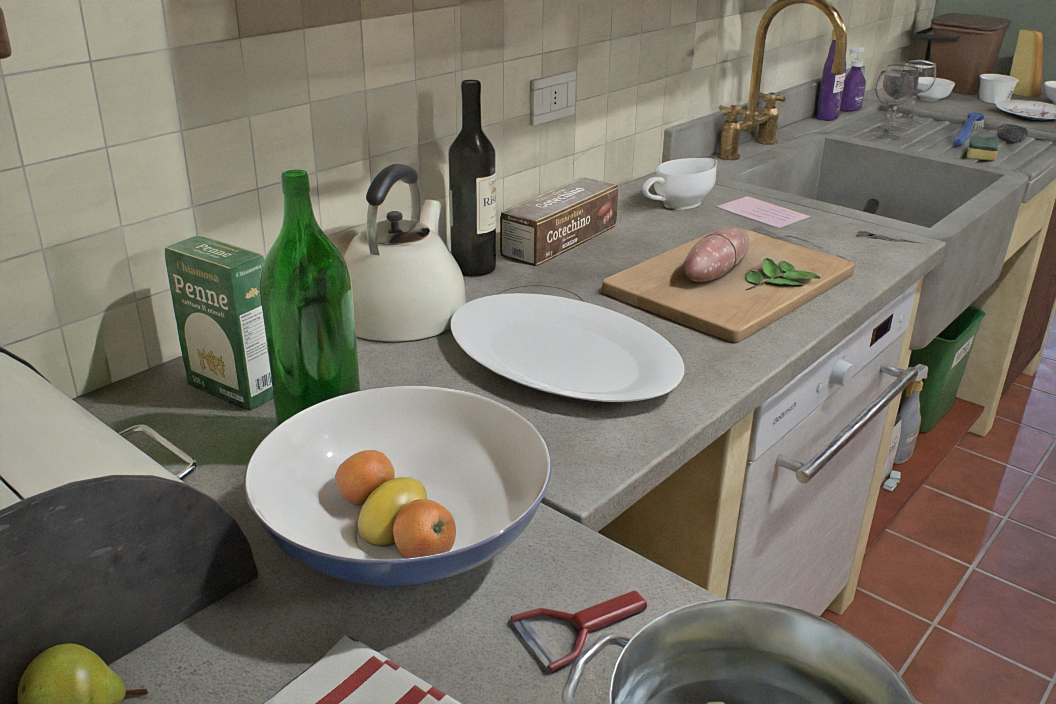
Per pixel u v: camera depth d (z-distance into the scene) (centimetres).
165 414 115.2
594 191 167.0
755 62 210.8
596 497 101.3
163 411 115.8
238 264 108.2
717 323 133.9
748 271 150.6
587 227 165.9
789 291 143.9
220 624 83.9
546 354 128.5
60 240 110.3
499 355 128.1
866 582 221.9
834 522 181.8
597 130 183.5
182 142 118.2
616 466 106.4
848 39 257.2
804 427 150.6
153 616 81.3
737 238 148.5
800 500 161.1
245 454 107.8
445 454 101.1
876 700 67.8
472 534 92.3
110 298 117.6
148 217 118.0
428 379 123.4
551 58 166.4
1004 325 262.2
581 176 184.3
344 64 133.2
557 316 137.5
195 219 123.2
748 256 156.2
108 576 76.4
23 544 69.7
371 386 121.7
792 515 160.4
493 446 99.6
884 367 171.3
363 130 139.7
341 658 79.7
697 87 206.1
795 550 168.3
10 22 98.4
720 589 145.7
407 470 100.5
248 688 77.5
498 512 93.1
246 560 87.6
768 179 214.7
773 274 148.3
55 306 112.4
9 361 98.1
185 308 114.9
